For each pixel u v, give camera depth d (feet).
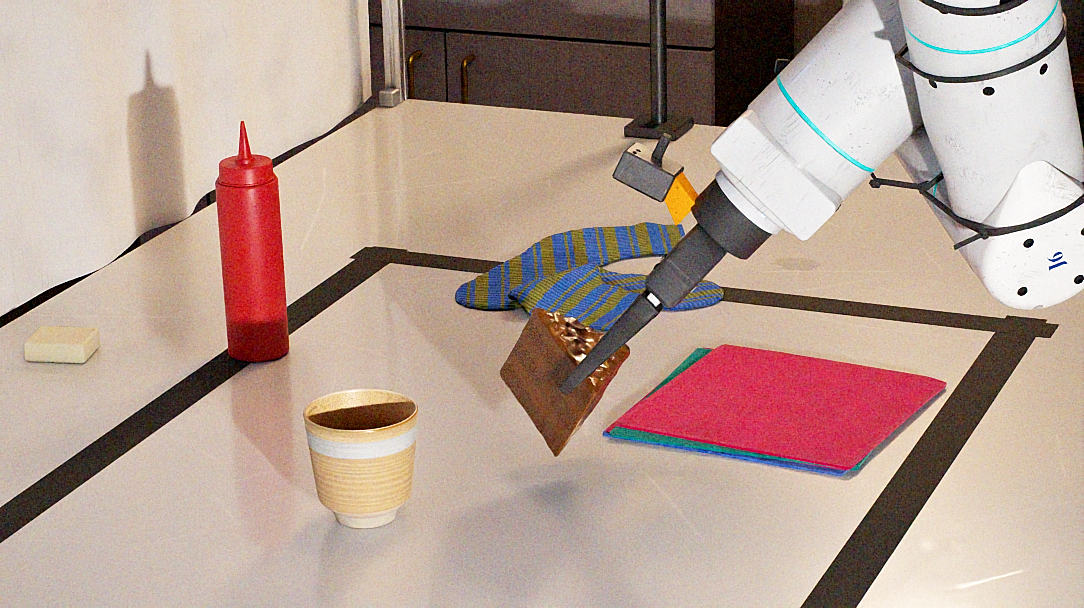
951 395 7.184
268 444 6.981
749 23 14.059
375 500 6.399
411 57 14.065
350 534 6.440
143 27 8.505
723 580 6.151
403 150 9.501
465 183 9.109
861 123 6.200
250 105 9.237
